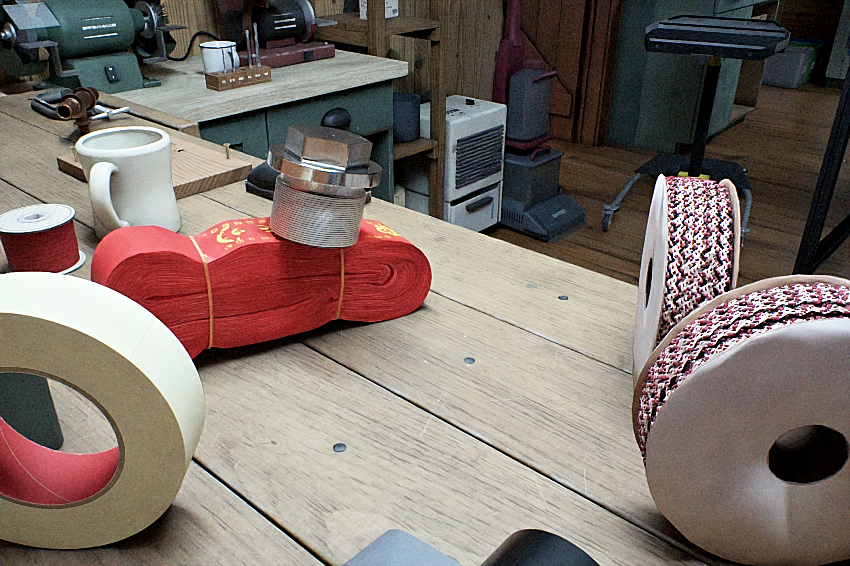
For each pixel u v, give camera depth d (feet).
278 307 1.672
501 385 1.597
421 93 9.254
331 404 1.534
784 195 11.060
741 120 14.708
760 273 8.711
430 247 2.234
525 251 2.213
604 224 9.652
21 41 4.909
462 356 1.698
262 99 5.458
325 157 1.538
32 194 2.614
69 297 1.037
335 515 1.257
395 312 1.841
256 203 2.548
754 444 1.057
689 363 1.054
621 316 1.869
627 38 12.581
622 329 1.812
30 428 1.340
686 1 11.724
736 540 1.145
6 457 1.176
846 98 6.453
